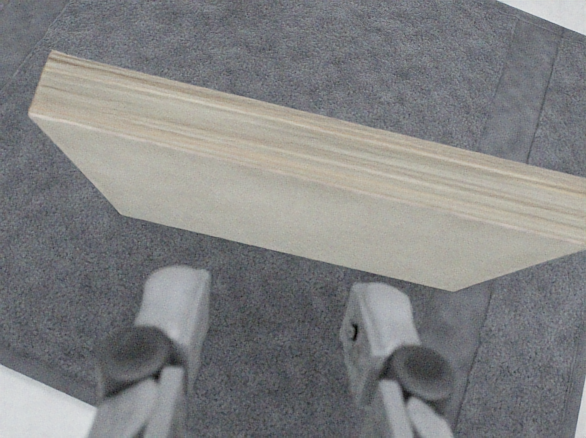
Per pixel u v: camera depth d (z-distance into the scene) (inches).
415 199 5.62
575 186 5.89
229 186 6.44
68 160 9.79
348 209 6.28
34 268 9.04
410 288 9.59
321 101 10.82
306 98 10.80
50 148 9.83
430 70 11.38
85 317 8.84
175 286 3.90
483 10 12.13
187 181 6.63
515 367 9.29
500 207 5.70
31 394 8.49
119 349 3.27
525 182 5.84
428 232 6.47
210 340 8.92
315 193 5.97
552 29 12.14
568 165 10.89
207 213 8.02
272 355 8.94
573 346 9.54
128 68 10.62
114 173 7.01
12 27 10.68
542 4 12.59
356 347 4.03
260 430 8.51
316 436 8.56
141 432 2.88
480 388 9.10
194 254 9.41
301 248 8.92
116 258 9.24
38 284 8.95
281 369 8.87
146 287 3.93
